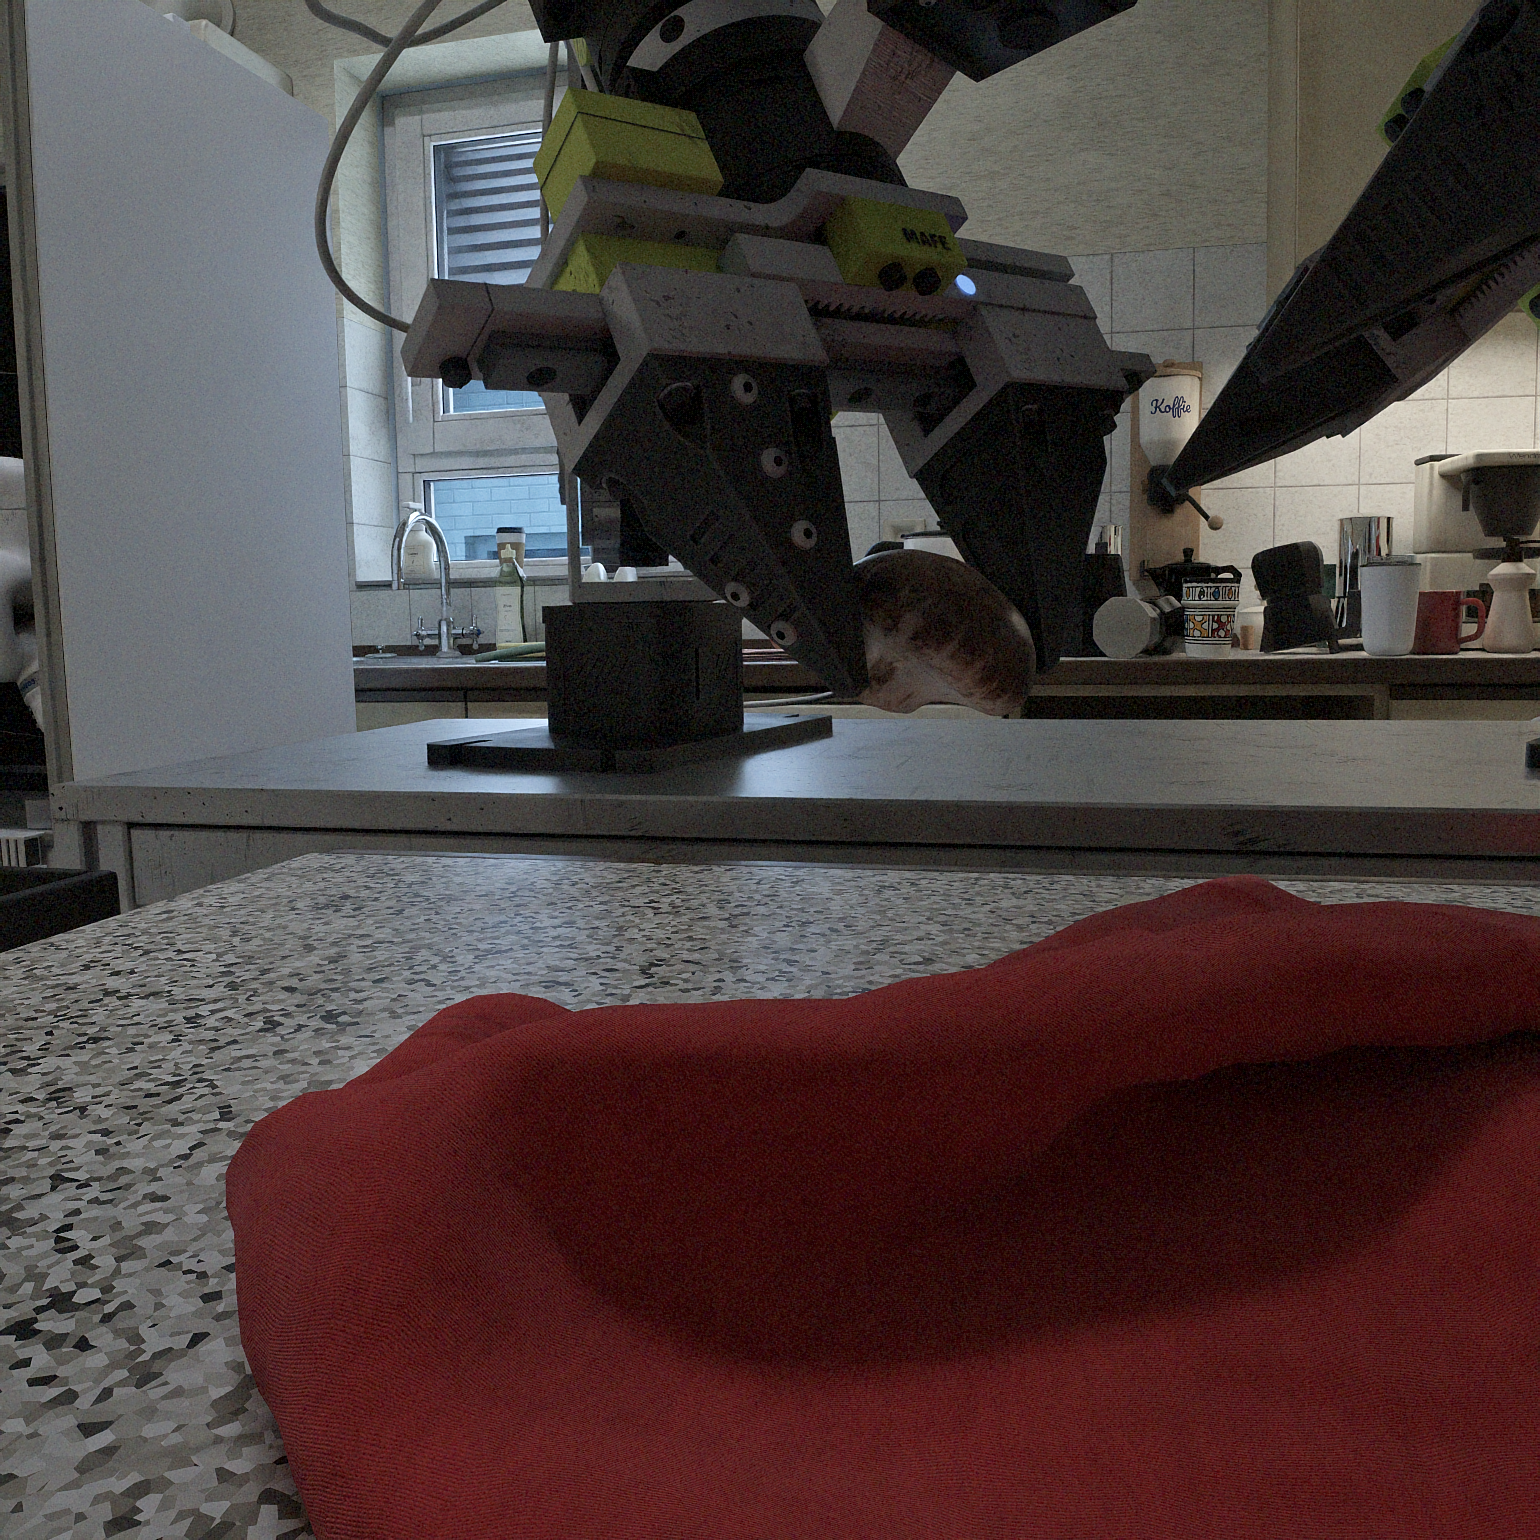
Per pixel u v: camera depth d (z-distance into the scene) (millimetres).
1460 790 454
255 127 1767
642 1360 105
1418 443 2269
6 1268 139
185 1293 134
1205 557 2380
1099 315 2372
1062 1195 140
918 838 458
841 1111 123
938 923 293
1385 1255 120
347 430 2763
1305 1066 155
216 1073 202
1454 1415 98
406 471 2958
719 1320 113
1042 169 2364
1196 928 151
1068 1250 129
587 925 297
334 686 1987
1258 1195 134
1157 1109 151
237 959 271
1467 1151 129
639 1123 120
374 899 329
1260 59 2252
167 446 1613
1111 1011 132
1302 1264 121
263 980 255
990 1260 128
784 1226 124
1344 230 219
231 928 300
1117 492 2403
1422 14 1907
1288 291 311
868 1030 127
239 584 1759
